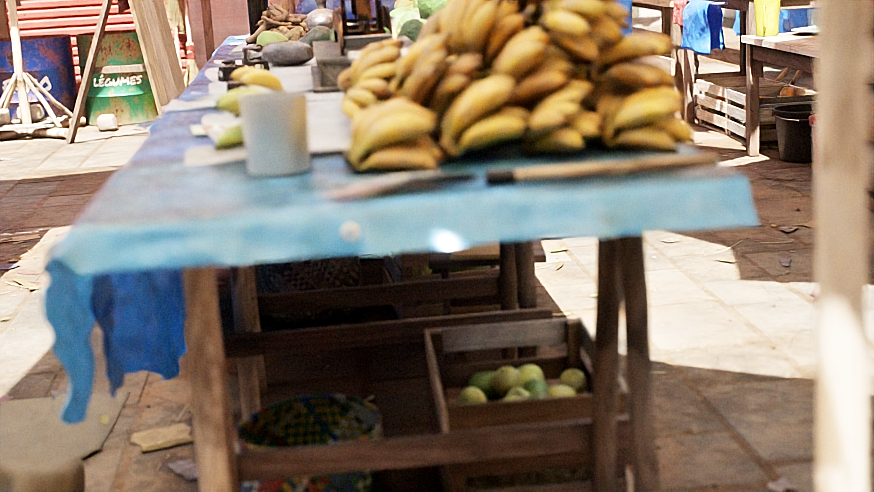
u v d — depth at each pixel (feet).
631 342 6.074
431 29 7.491
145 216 5.329
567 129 6.114
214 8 32.113
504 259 10.060
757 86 19.217
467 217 5.309
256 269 12.283
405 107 6.083
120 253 5.180
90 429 9.693
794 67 17.504
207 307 5.879
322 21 15.446
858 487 4.415
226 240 5.218
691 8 21.141
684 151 6.120
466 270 11.691
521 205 5.338
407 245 5.263
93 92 27.544
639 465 6.108
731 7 20.253
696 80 23.616
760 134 20.007
